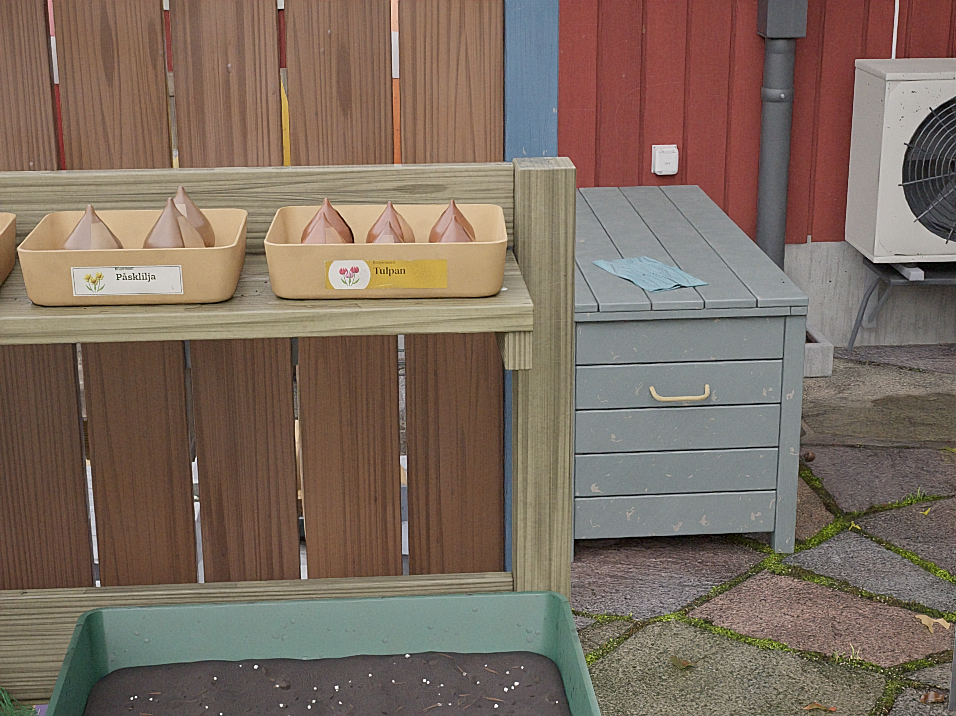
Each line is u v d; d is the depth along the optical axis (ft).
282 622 4.212
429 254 3.731
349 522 5.012
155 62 4.549
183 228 3.751
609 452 11.700
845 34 15.925
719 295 11.414
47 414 4.834
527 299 3.778
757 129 16.143
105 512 4.941
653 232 13.246
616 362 11.458
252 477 4.943
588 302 11.272
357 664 4.207
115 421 4.856
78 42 4.517
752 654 10.547
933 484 13.280
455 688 4.100
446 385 4.902
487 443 4.969
